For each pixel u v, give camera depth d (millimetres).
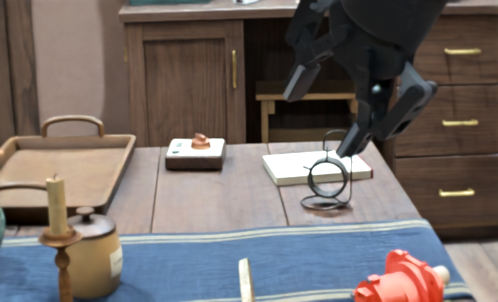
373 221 1185
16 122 3345
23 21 3222
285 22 3271
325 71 3333
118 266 989
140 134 2777
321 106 3371
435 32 2737
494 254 2876
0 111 3331
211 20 2690
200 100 2766
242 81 2748
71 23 3251
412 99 676
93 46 3281
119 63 3305
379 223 1177
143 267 1061
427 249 1085
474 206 2912
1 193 1304
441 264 1044
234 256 1088
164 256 1092
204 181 1359
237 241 1131
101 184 1335
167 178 1375
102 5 3239
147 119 2773
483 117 2825
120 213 1236
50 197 786
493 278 2704
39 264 1072
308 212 1226
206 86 2754
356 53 706
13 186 1179
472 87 2794
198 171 1405
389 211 1223
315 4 726
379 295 827
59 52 3279
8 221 1205
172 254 1097
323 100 3364
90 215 1001
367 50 687
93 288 975
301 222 1192
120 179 1349
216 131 2797
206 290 999
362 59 692
